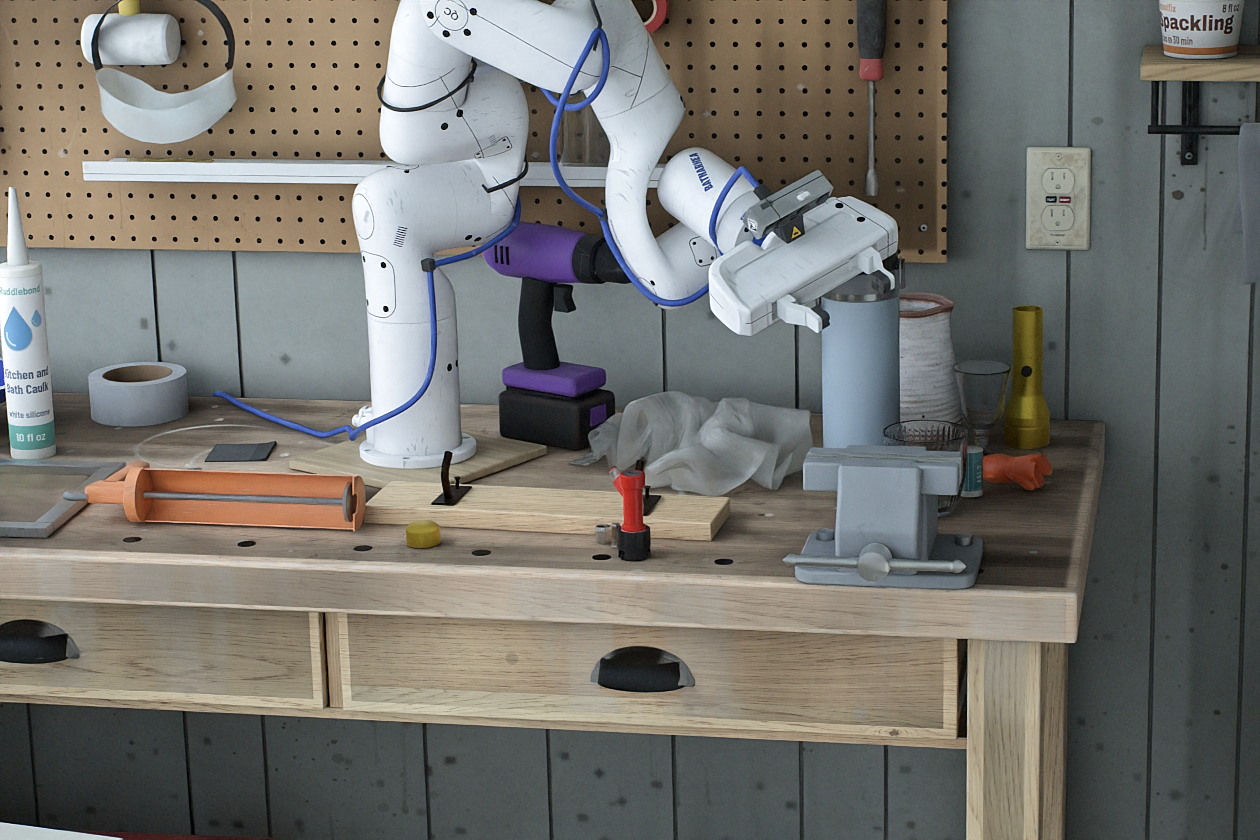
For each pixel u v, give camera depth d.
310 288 3.472
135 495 3.014
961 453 2.772
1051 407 3.340
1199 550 3.351
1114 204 3.266
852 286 3.032
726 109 3.296
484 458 3.206
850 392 3.061
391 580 2.890
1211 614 3.368
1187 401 3.308
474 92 3.085
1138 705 3.413
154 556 2.939
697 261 3.006
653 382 3.422
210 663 3.014
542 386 3.271
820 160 3.291
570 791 3.579
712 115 3.301
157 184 3.448
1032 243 3.289
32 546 2.980
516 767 3.584
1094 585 3.386
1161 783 3.433
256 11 3.370
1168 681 3.399
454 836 3.625
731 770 3.532
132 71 3.417
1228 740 3.404
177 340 3.521
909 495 2.727
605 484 3.138
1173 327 3.289
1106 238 3.277
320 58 3.370
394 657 2.973
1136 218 3.265
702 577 2.834
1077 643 3.408
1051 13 3.224
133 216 3.465
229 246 3.452
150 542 2.981
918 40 3.235
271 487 3.036
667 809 3.561
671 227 3.343
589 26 2.888
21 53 3.438
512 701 2.961
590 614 2.860
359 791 3.633
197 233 3.455
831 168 3.291
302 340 3.491
